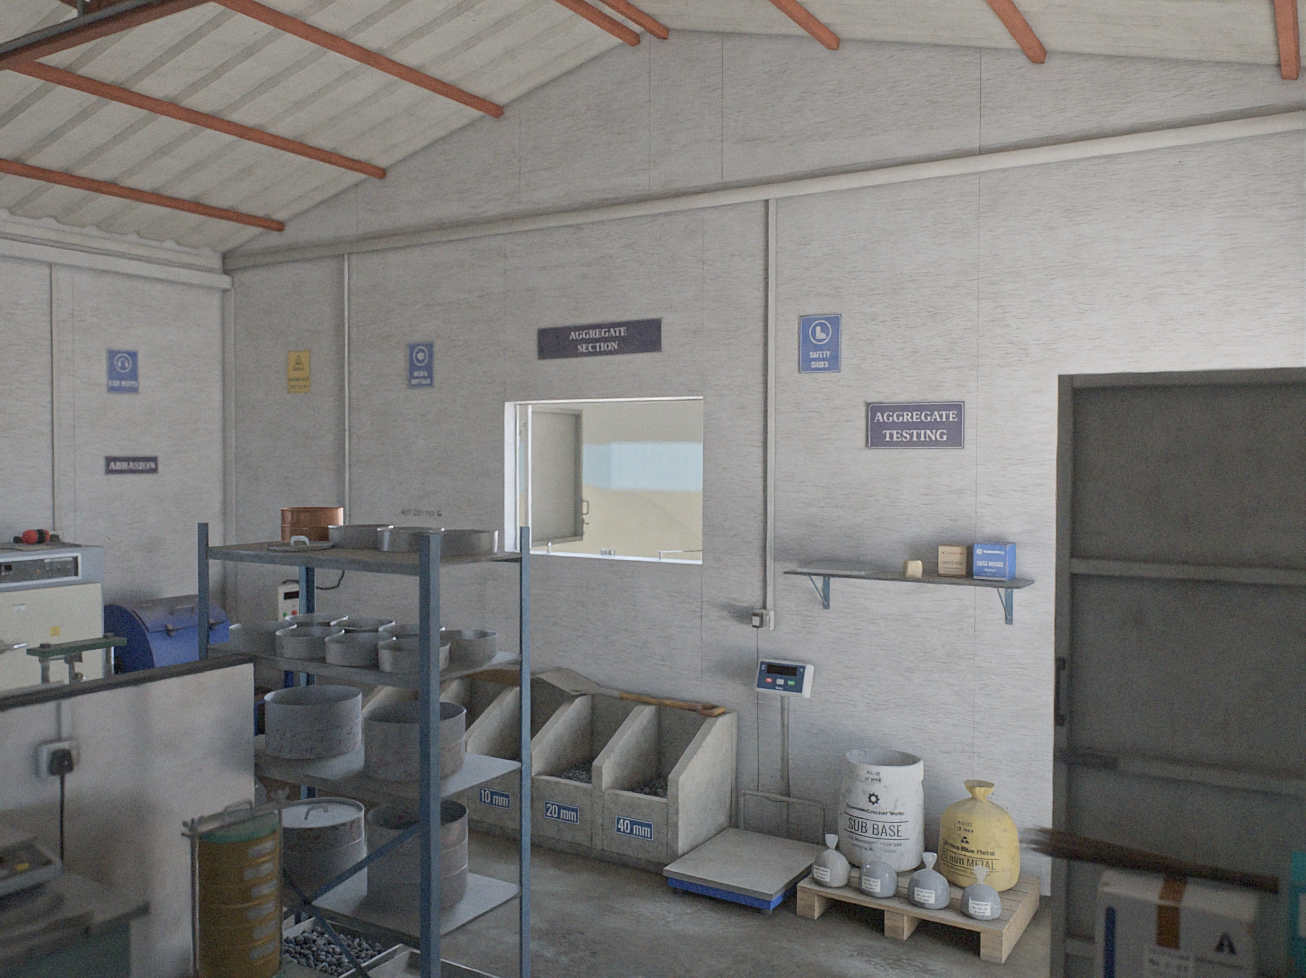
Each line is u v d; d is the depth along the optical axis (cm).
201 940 284.3
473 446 599.3
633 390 544.8
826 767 495.4
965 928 424.1
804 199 495.2
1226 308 408.3
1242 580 269.5
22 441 597.7
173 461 676.4
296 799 579.6
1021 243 446.2
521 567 337.7
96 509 634.5
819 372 492.6
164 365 670.1
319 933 381.3
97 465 634.5
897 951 404.3
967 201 457.2
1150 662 284.2
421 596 304.2
